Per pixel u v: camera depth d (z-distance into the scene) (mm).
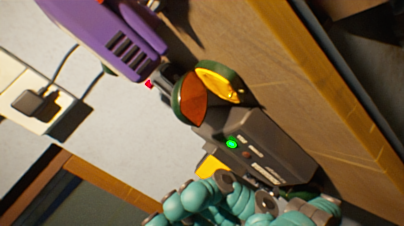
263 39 118
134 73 162
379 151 157
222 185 102
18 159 396
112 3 148
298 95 145
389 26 870
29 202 426
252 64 148
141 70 164
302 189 288
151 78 317
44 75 404
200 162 491
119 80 460
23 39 388
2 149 386
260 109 215
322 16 670
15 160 395
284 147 220
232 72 173
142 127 487
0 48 362
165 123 509
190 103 219
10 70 355
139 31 161
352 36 777
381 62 864
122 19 154
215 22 133
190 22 153
